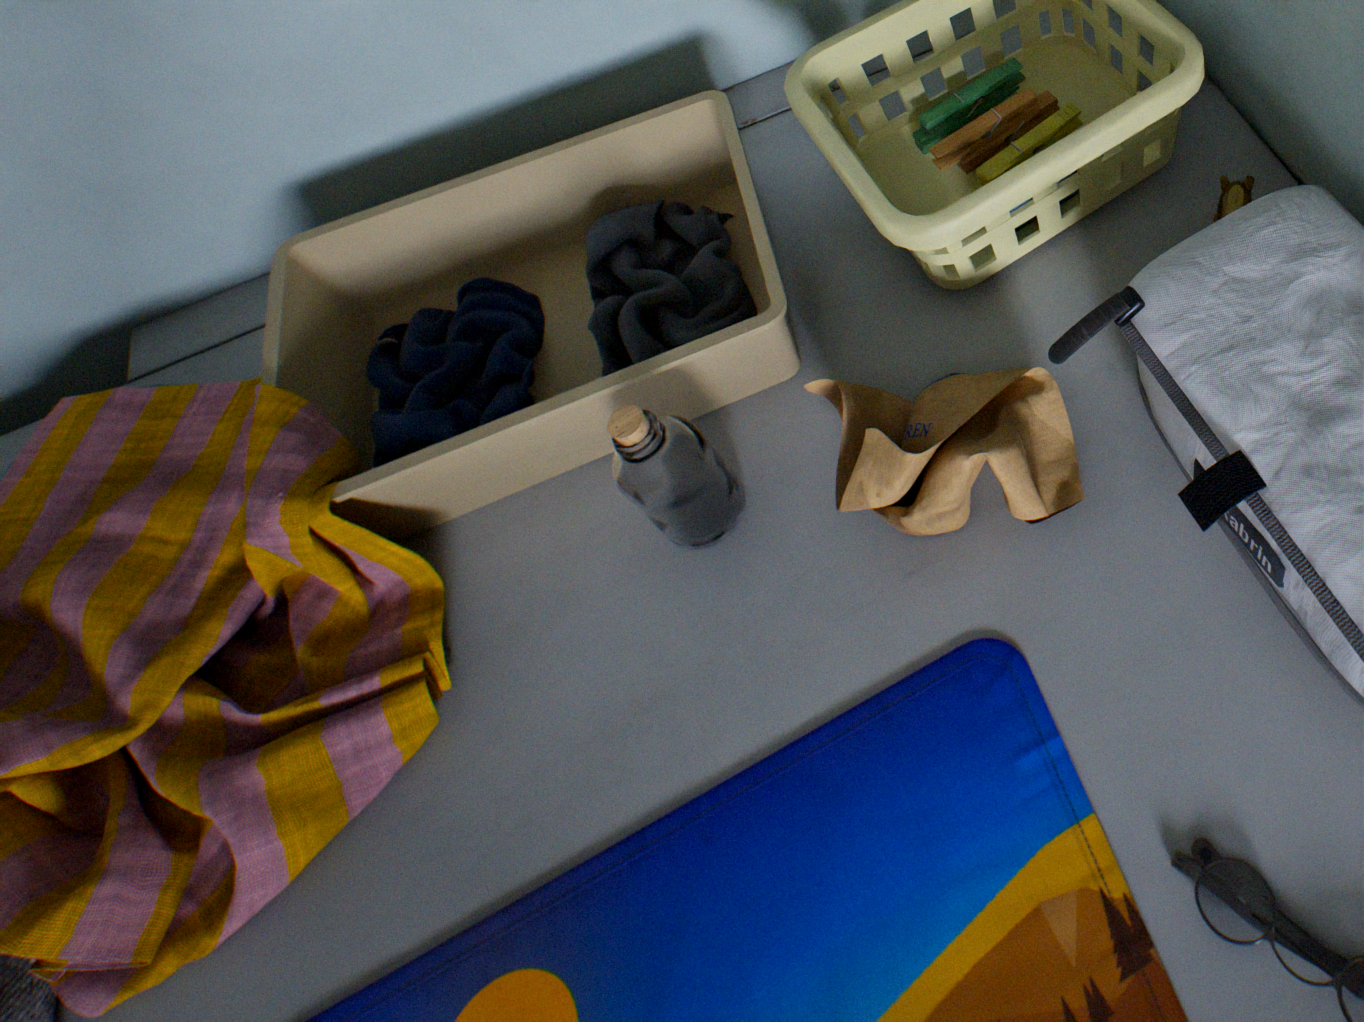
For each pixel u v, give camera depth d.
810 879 0.442
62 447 0.565
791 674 0.495
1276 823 0.445
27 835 0.442
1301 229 0.526
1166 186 0.661
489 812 0.467
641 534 0.543
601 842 0.457
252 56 0.581
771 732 0.480
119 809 0.454
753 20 0.718
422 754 0.484
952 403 0.524
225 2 0.557
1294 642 0.489
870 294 0.625
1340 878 0.431
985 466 0.553
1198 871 0.432
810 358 0.601
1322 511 0.437
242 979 0.435
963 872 0.440
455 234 0.625
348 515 0.512
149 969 0.435
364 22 0.597
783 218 0.665
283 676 0.504
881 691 0.486
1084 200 0.630
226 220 0.633
